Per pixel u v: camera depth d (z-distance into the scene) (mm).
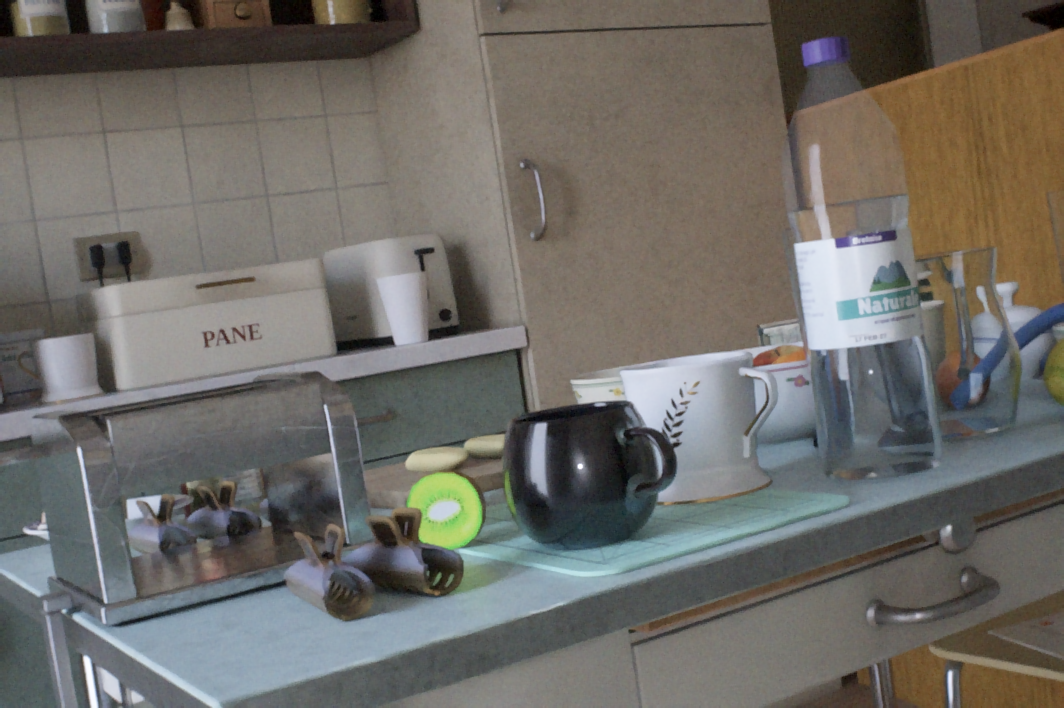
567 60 2493
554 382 2458
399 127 2733
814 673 947
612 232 2533
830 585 957
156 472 886
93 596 899
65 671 929
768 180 2734
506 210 2432
